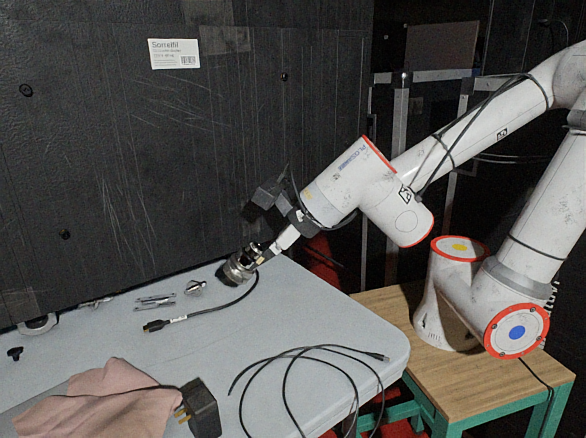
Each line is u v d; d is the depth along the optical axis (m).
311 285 0.837
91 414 0.514
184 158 0.636
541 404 0.803
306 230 0.618
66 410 0.532
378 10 21.856
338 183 0.579
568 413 0.995
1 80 0.467
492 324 0.635
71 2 0.521
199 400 0.484
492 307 0.646
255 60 0.659
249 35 0.639
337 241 2.678
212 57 0.613
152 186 0.618
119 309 0.767
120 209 0.599
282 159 0.758
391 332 0.691
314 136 0.789
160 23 0.595
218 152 0.670
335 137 0.825
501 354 0.664
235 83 0.650
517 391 0.723
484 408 0.697
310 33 0.708
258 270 0.898
